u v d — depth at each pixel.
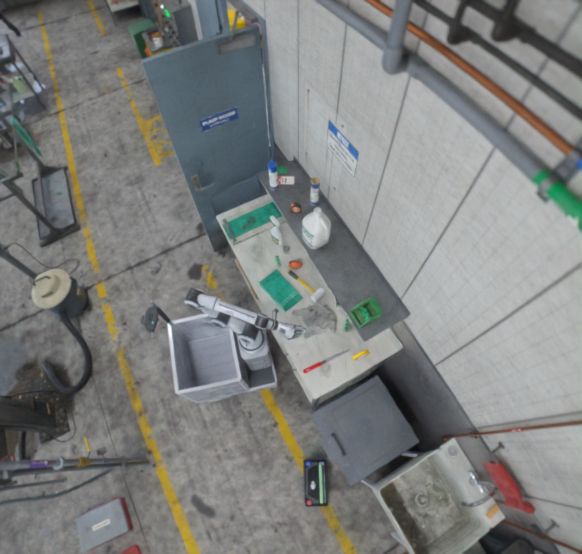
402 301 1.968
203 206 3.026
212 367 2.932
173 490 2.650
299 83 1.893
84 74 5.347
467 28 0.789
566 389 1.077
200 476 2.707
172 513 2.569
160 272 3.577
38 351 3.172
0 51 4.192
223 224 2.724
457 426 1.972
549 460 1.298
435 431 2.319
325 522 2.552
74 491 2.618
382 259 1.971
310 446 2.826
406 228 1.606
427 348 1.927
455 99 0.906
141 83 5.146
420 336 1.945
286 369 3.127
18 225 3.885
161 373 3.100
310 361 2.262
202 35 3.174
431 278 1.594
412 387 2.375
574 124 0.721
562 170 0.752
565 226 0.857
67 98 5.042
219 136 2.503
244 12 1.959
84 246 3.732
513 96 0.776
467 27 0.790
